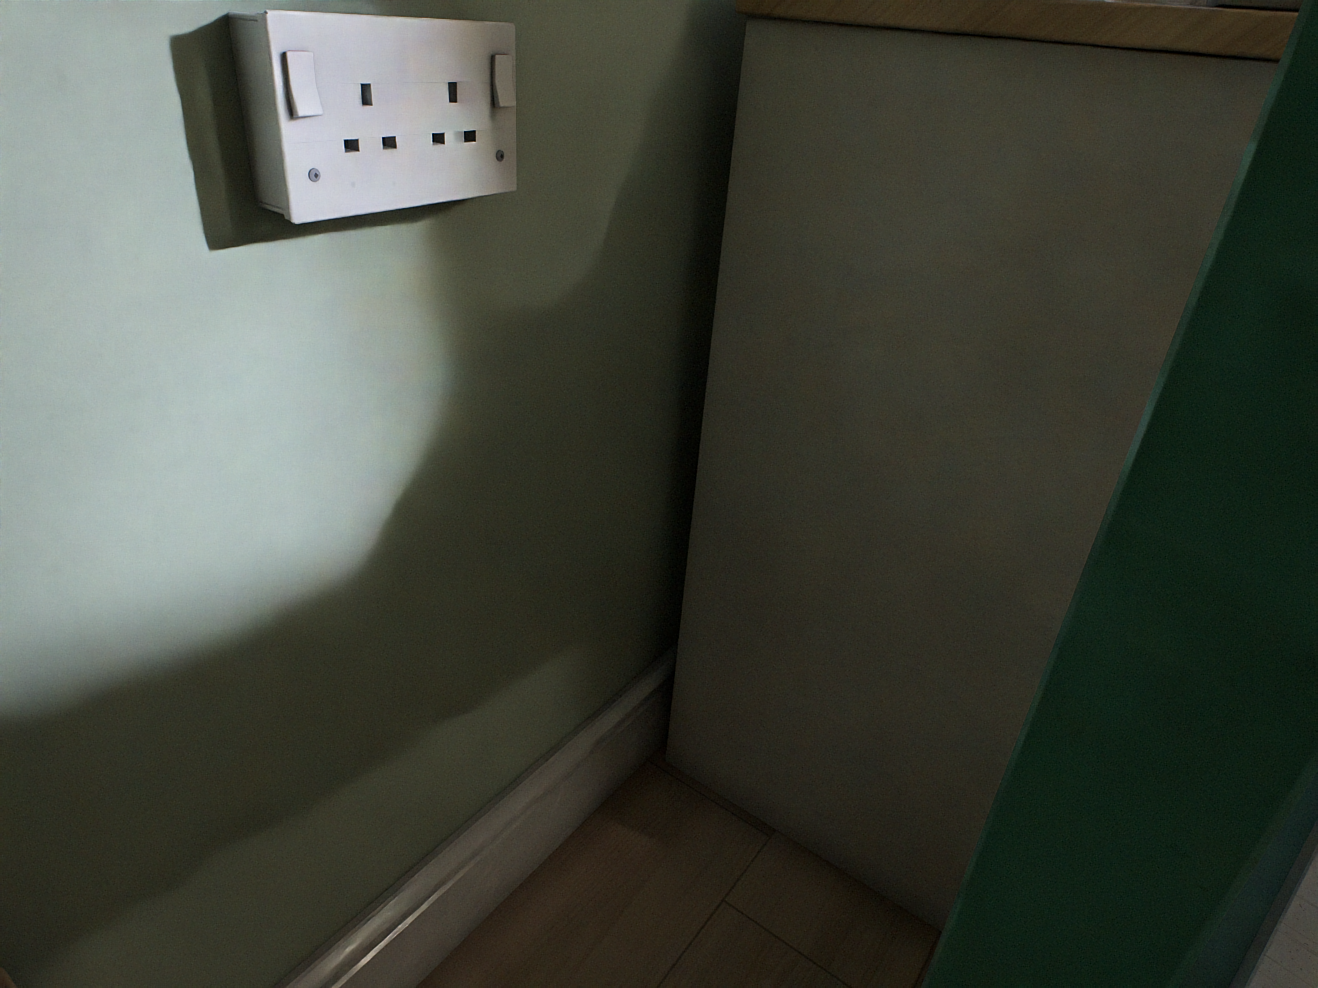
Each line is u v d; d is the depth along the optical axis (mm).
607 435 737
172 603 455
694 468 891
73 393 379
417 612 616
